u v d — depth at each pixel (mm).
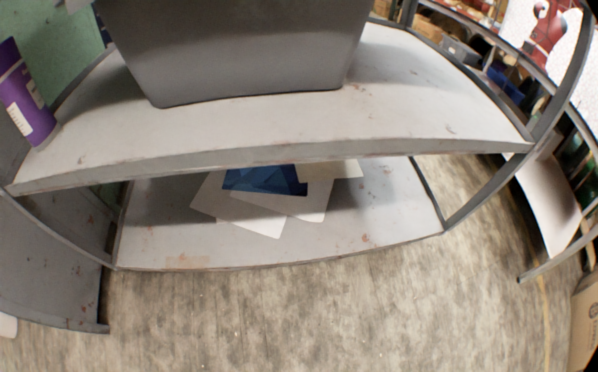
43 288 277
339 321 550
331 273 640
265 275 639
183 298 585
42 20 214
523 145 201
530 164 638
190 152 165
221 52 186
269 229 549
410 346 475
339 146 179
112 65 373
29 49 213
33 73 257
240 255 509
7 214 209
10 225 215
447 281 586
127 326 504
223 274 638
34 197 308
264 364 478
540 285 447
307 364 477
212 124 217
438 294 564
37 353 304
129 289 581
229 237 535
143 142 204
